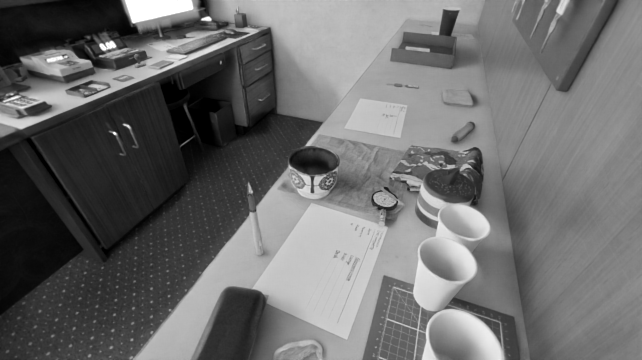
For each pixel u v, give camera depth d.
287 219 0.542
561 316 0.323
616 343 0.245
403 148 0.737
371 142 0.757
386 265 0.468
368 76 1.133
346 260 0.474
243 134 2.521
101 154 1.321
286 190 0.604
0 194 1.139
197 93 2.443
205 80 2.337
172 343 0.372
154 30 2.165
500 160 0.686
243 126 2.481
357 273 0.456
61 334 1.234
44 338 1.221
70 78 1.396
